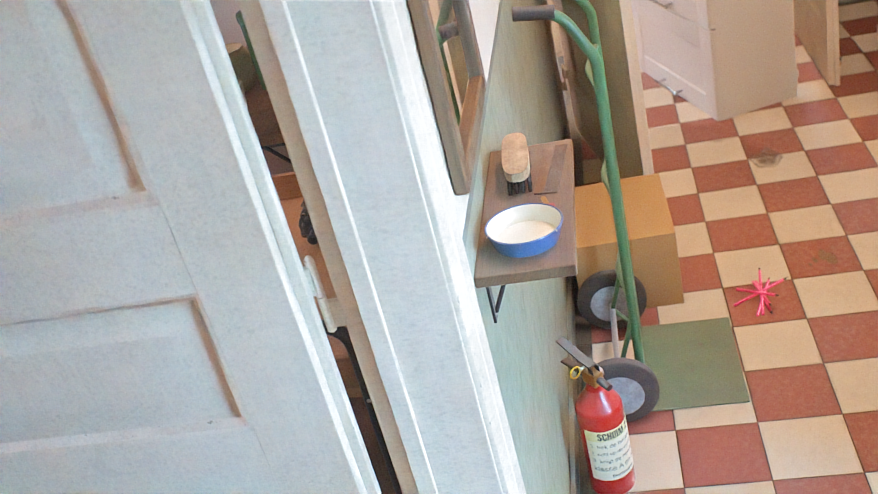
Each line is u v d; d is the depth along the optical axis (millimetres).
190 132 1118
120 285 1243
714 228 3238
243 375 1298
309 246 1948
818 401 2450
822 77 4026
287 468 1378
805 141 3600
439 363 1293
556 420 2224
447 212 1238
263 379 1298
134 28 1060
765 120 3815
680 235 3249
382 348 1275
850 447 2297
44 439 1417
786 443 2354
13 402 1376
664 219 2879
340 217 1179
